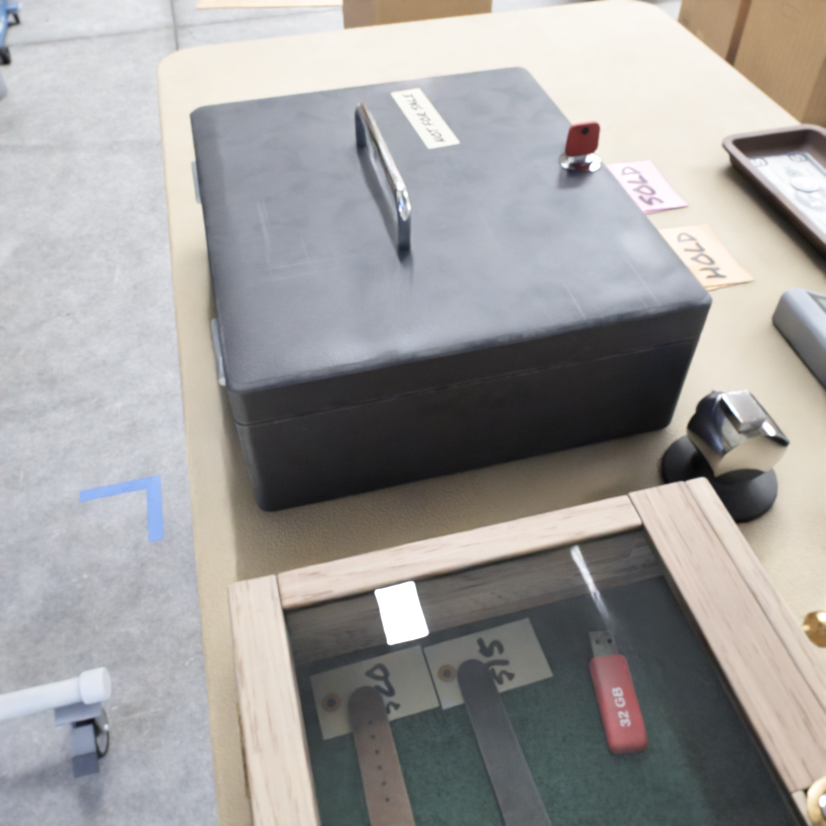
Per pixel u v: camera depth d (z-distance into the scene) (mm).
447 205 481
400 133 541
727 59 2462
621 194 488
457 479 474
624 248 450
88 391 1558
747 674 312
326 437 418
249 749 294
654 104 793
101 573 1279
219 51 886
